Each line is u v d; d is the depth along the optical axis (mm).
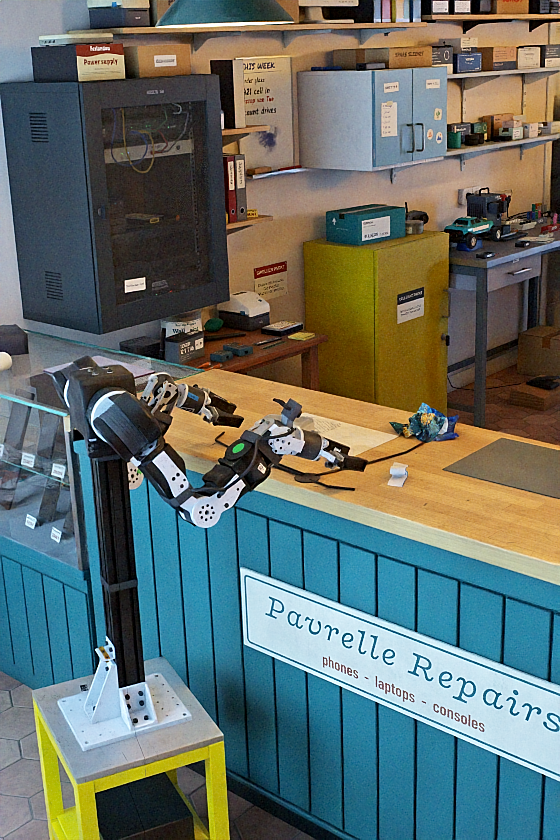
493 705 2167
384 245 4818
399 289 4877
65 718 2416
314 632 2459
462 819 2313
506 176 6171
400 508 2233
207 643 2743
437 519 2175
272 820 2792
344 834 2576
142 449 2117
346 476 2408
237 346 4200
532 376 6347
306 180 4944
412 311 4980
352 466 2278
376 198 5341
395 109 4643
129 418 2039
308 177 4950
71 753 2293
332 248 4869
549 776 2118
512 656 2116
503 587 2080
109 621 2351
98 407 2110
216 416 2506
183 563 2726
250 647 2635
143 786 2538
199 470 2563
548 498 2254
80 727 2364
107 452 2175
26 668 3384
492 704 2168
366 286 4796
